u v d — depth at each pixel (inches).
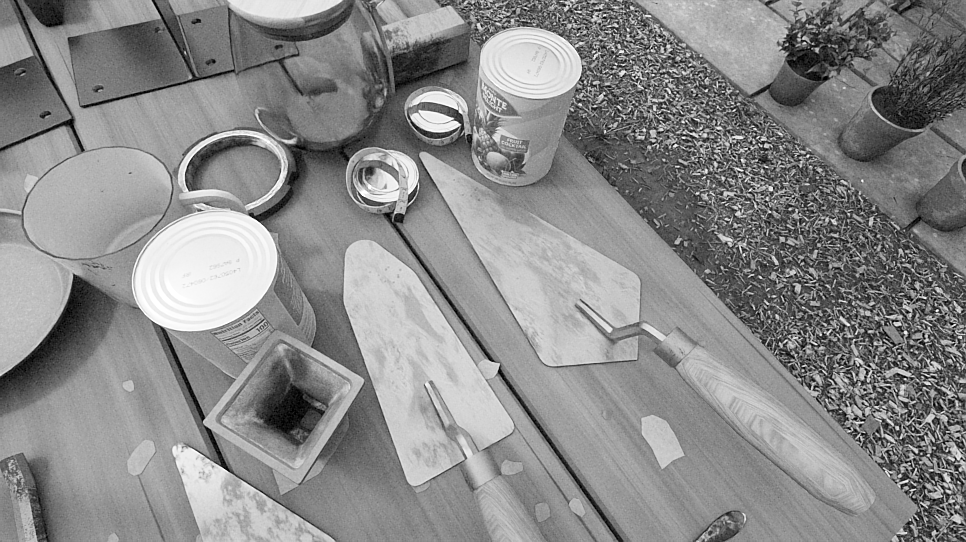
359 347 14.23
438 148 17.74
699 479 13.23
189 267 10.66
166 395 13.25
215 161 16.82
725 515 12.84
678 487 13.11
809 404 14.39
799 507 13.09
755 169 59.75
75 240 13.54
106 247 14.75
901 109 52.77
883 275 53.97
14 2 19.75
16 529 11.65
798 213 57.20
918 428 46.09
